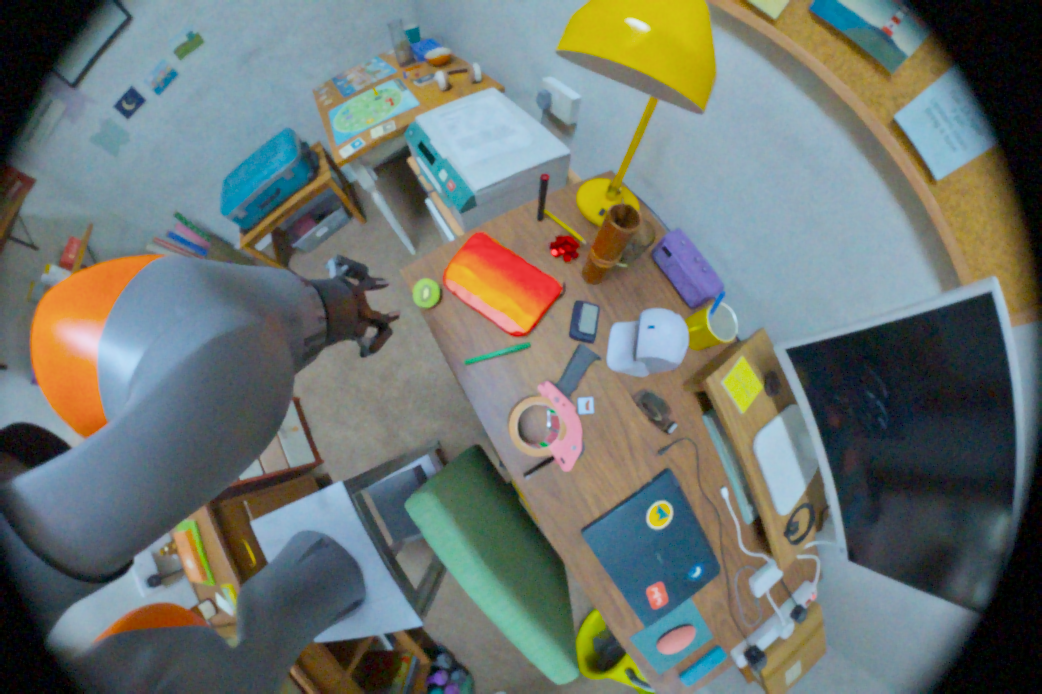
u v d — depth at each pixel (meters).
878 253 0.163
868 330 0.150
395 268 1.364
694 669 0.341
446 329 0.519
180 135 0.555
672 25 0.076
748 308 0.454
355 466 1.200
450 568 0.286
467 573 0.281
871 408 0.164
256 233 0.997
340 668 0.528
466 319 0.520
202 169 0.774
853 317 0.236
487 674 0.968
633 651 0.383
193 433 0.070
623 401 0.481
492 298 0.487
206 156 0.740
